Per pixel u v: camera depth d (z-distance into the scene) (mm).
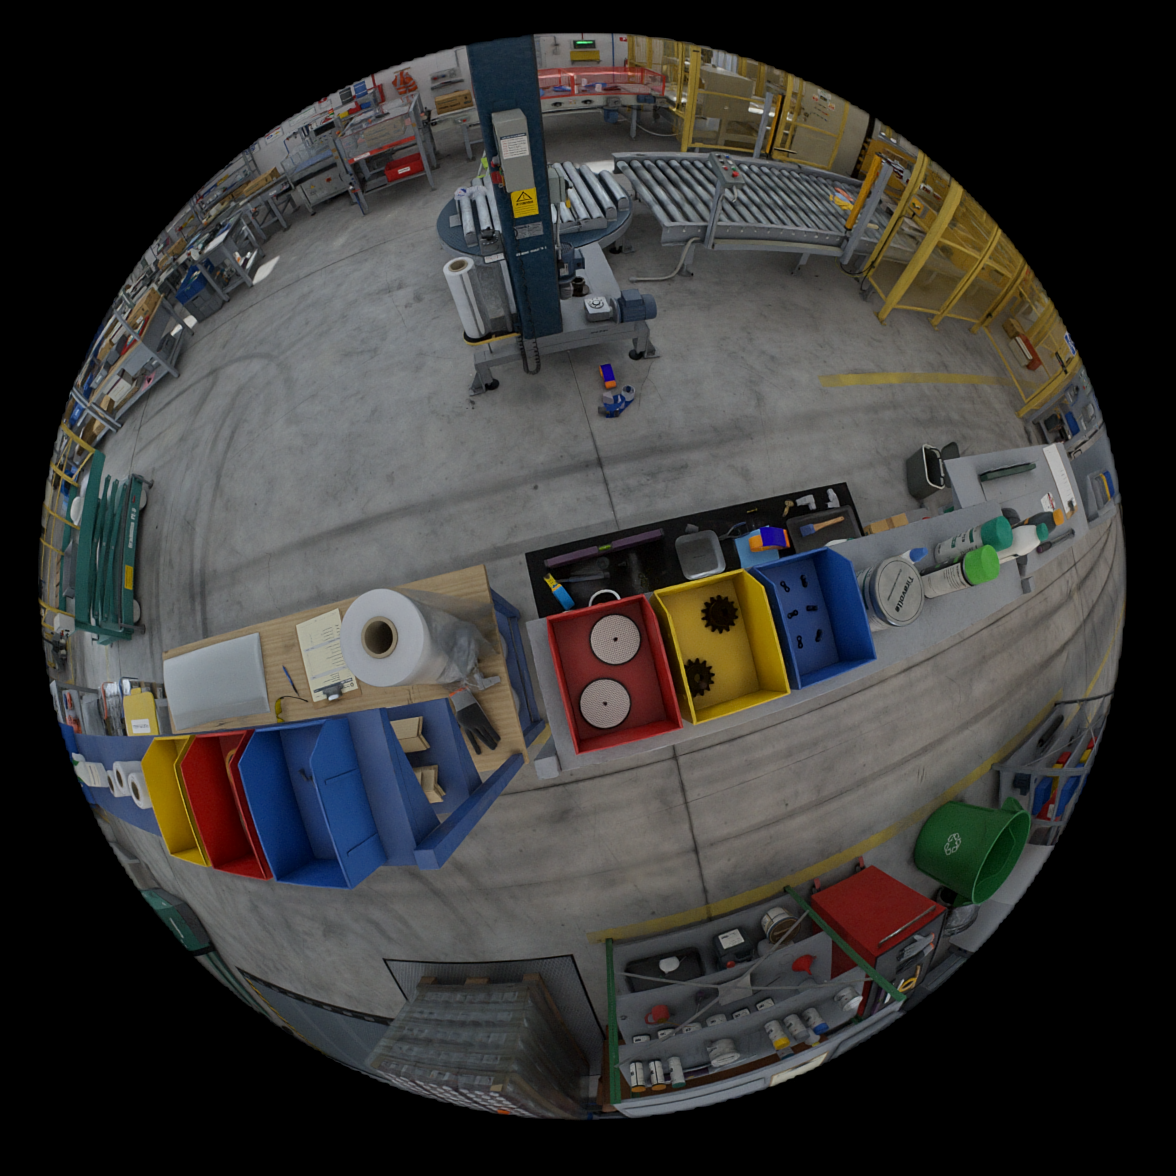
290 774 588
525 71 701
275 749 577
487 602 1493
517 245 1616
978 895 1289
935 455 2329
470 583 1507
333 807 489
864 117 1496
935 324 2773
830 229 2432
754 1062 1109
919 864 1905
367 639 980
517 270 1770
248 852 548
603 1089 1081
